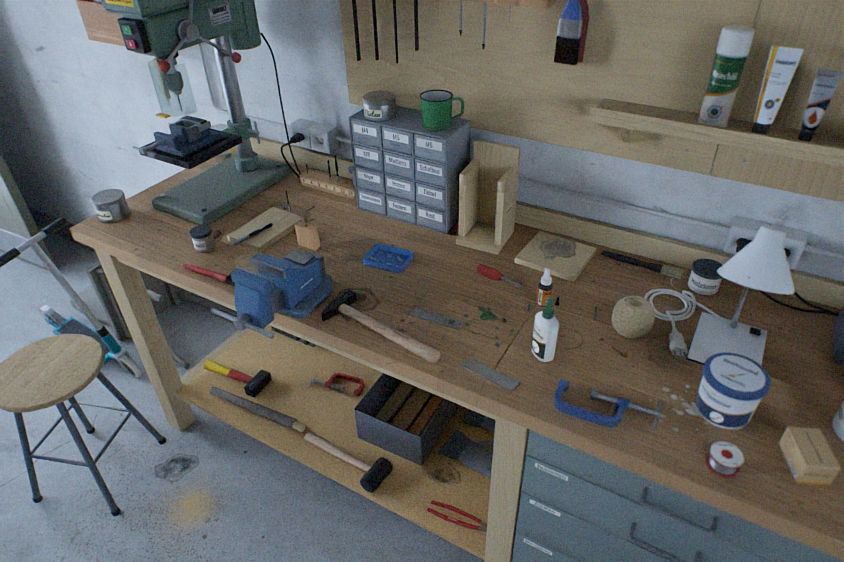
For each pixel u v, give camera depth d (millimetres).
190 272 1525
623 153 1421
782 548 1016
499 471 1324
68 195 3043
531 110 1482
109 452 2158
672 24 1224
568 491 1229
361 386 2105
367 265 1528
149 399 2359
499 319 1350
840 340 1193
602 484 1164
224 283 1484
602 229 1551
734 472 1014
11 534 1911
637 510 1152
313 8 1683
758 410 1124
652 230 1516
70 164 2862
